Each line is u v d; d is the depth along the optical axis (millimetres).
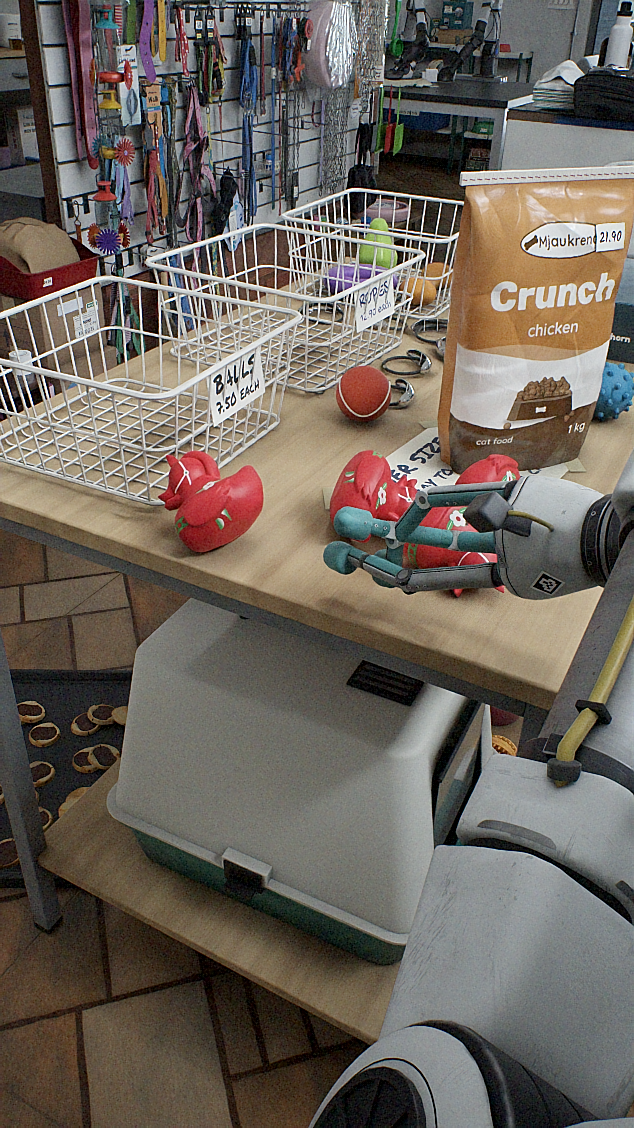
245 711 1006
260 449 960
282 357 1190
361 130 3888
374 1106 267
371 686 1017
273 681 1027
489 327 826
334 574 762
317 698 1005
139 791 1139
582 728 346
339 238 1239
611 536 520
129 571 838
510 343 838
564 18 6161
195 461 776
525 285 812
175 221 3014
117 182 2737
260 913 1172
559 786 338
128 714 1105
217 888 1186
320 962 1116
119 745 1648
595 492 560
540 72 6390
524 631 703
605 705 362
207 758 1062
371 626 703
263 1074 1164
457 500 616
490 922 303
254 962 1113
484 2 4750
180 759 1083
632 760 351
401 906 1016
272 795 1037
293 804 1027
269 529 821
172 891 1196
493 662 670
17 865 1420
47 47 2457
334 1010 1065
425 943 324
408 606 726
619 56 2959
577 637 699
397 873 997
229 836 1095
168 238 3132
